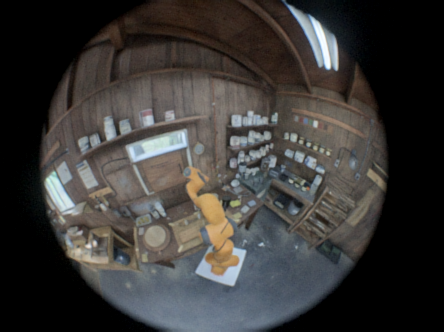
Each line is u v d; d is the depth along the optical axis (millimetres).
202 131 994
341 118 474
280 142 1627
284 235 1269
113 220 731
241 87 983
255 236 1414
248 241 1353
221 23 262
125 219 840
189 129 915
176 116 798
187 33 368
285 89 1121
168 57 534
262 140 1404
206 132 1021
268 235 1370
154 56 459
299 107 1059
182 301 386
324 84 459
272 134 1724
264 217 1737
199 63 709
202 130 989
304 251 807
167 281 676
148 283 526
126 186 758
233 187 1445
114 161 617
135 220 928
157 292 425
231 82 896
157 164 863
